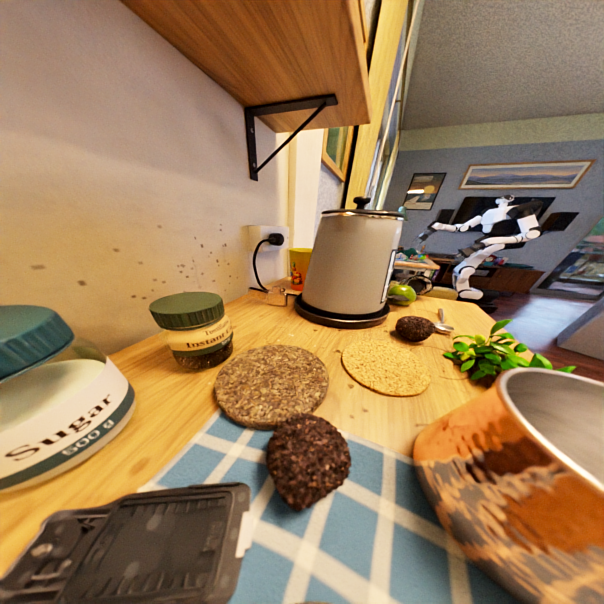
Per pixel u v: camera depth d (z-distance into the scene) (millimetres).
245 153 332
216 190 302
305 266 417
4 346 80
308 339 268
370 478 121
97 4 154
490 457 82
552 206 2432
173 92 215
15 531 95
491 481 80
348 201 909
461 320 355
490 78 1792
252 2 158
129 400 142
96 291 206
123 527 95
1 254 148
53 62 144
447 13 1411
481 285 2798
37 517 99
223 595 78
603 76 1661
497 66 1692
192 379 190
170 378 190
